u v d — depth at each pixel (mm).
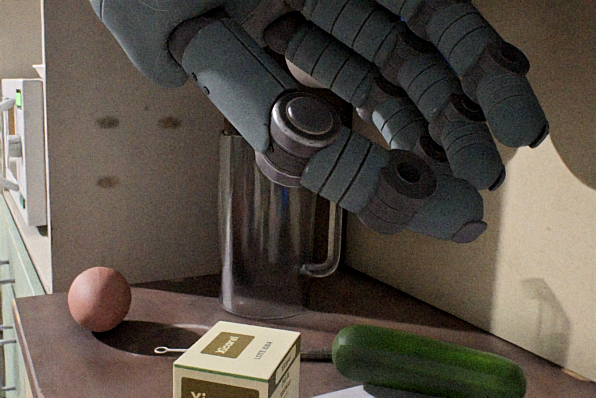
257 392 361
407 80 362
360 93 394
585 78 510
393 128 382
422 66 356
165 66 329
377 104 393
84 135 746
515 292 586
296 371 423
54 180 738
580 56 513
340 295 720
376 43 367
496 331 610
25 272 886
